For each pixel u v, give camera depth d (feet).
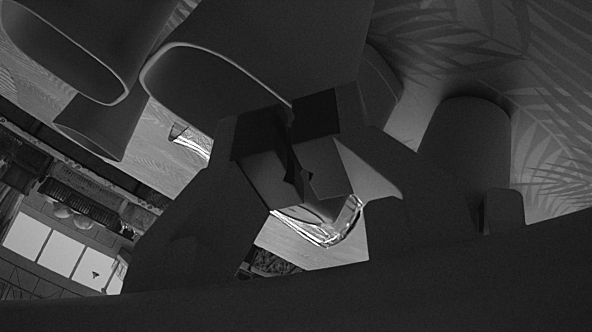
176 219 0.206
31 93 2.467
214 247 0.226
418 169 0.172
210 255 0.196
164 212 0.215
